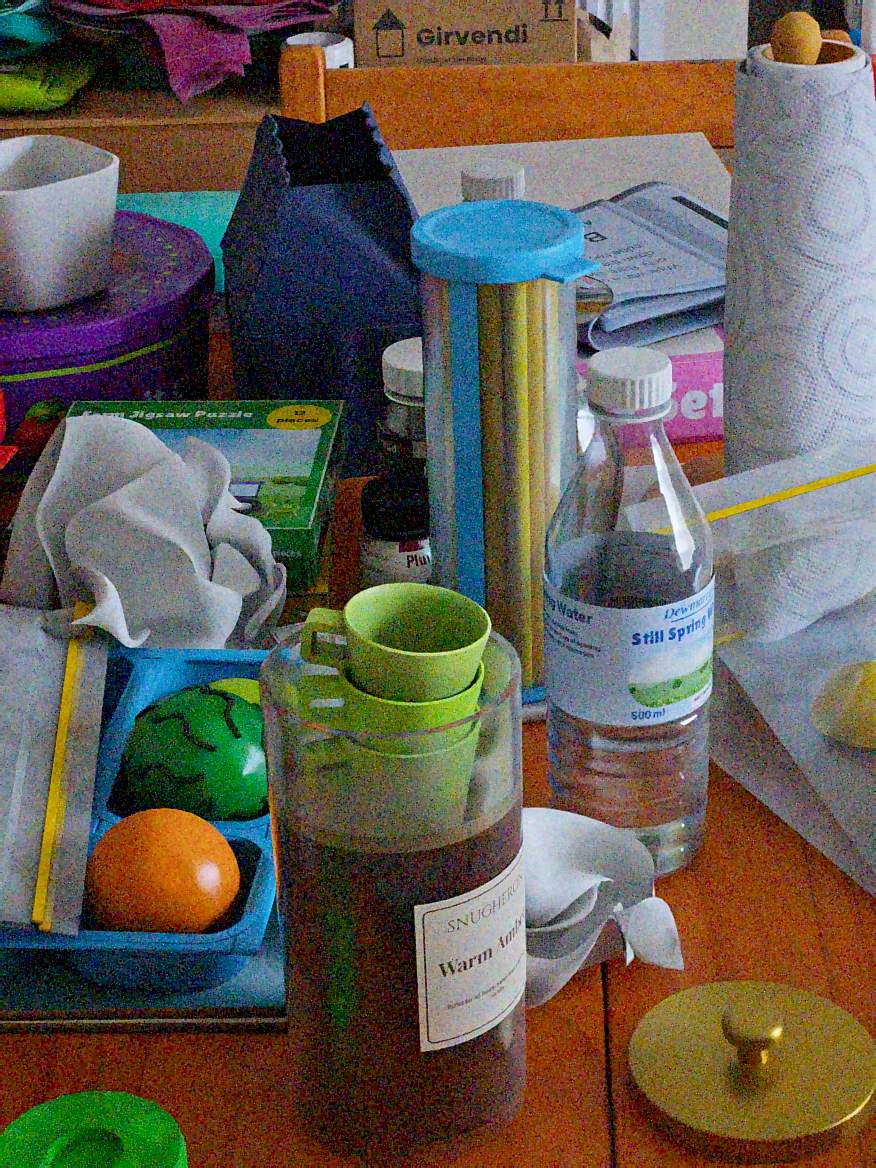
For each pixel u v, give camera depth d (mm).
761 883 942
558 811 918
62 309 1272
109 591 1037
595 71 1786
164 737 928
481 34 2027
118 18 2019
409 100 1799
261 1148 813
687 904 931
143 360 1284
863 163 1088
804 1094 813
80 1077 850
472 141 1808
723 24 2427
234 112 2004
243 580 1083
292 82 1790
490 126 1804
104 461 1076
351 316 1253
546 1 2013
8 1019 871
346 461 1288
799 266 1087
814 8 2688
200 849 871
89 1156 751
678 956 880
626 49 2305
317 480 1155
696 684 911
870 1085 816
